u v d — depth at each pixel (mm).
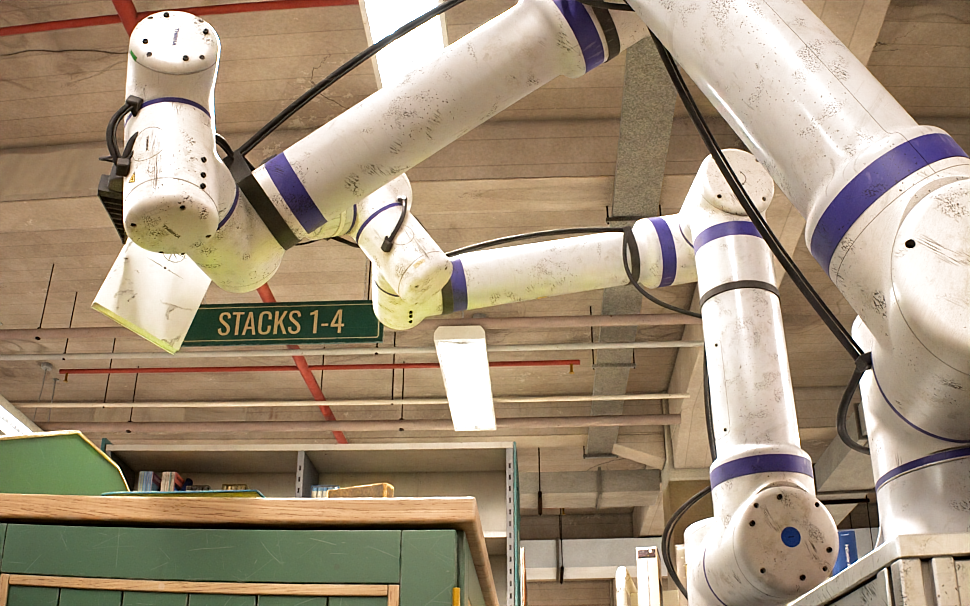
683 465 7009
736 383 1537
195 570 1088
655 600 2363
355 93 4358
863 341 940
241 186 1105
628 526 10124
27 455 1337
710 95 932
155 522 1115
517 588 4028
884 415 876
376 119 1144
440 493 4543
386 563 1083
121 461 4492
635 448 7160
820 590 753
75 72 4175
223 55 4117
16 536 1113
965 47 4010
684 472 7023
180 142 1020
